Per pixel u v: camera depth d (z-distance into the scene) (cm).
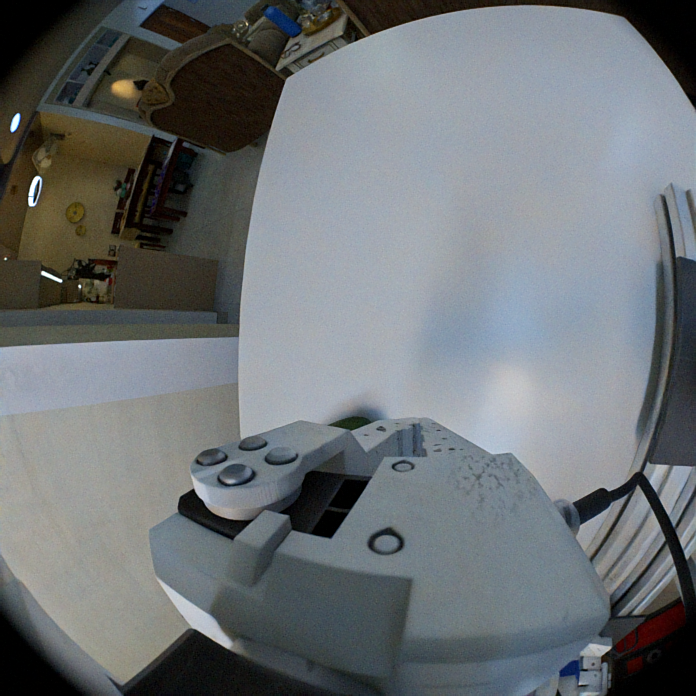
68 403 26.1
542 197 16.2
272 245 35.5
